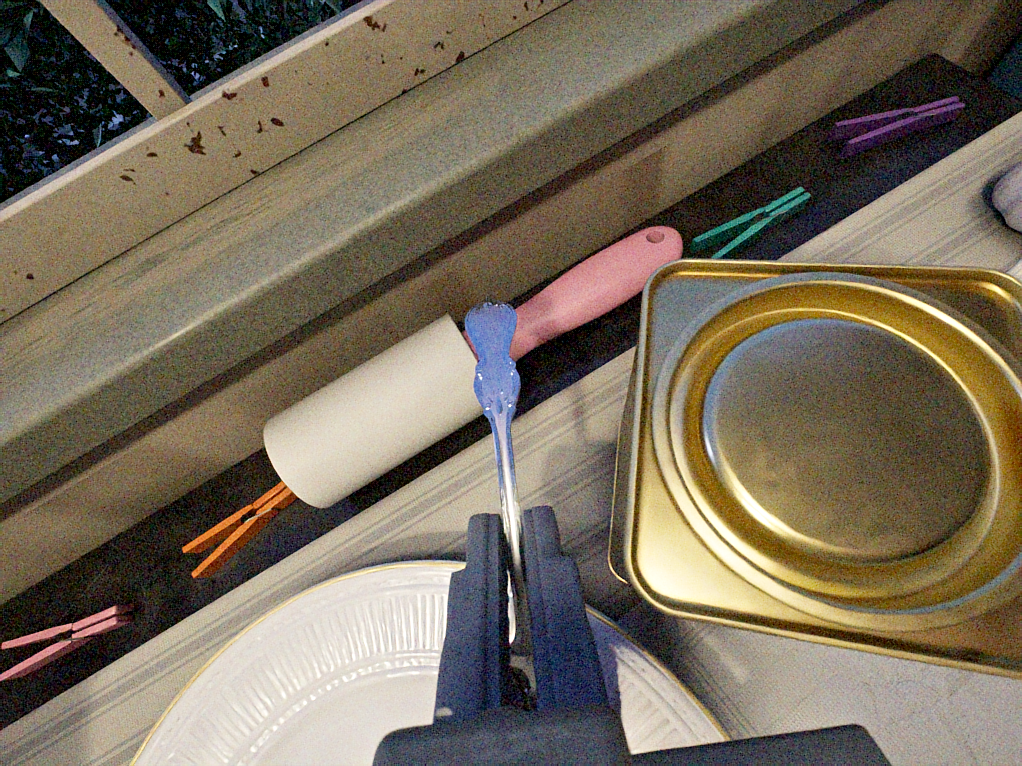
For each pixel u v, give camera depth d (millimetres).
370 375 194
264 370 203
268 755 172
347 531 211
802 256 222
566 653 96
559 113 161
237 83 148
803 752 64
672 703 150
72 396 152
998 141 226
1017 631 70
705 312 95
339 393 193
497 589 116
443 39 168
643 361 95
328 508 229
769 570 83
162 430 200
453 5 161
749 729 159
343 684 175
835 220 239
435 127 168
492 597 114
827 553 77
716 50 172
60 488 196
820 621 75
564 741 51
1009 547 73
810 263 96
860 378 86
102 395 157
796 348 90
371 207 158
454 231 179
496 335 169
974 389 87
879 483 79
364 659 176
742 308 97
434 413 194
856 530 77
